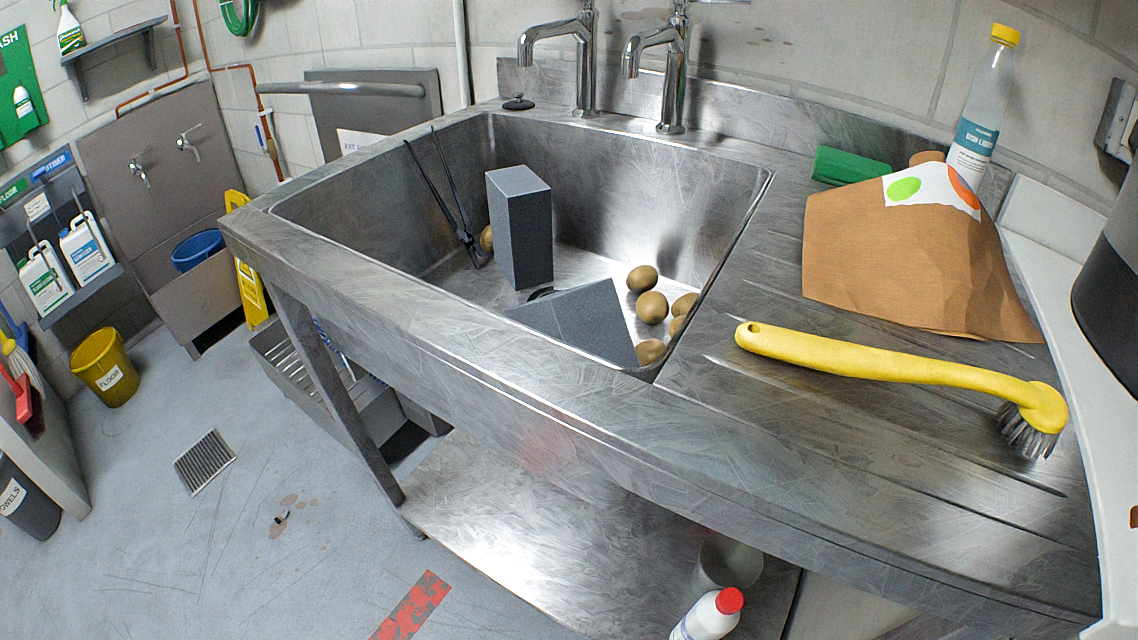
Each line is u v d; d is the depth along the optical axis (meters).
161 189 1.423
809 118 0.569
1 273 0.828
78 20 0.801
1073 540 0.159
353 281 0.344
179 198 1.515
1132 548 0.138
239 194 1.276
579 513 0.908
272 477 1.121
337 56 1.000
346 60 0.992
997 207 0.477
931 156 0.347
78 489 0.875
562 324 0.395
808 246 0.376
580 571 0.810
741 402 0.257
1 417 0.584
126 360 1.263
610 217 0.723
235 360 1.474
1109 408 0.230
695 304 0.328
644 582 0.792
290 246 0.389
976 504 0.192
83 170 1.078
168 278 1.569
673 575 0.802
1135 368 0.228
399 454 1.223
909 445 0.227
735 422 0.246
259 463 1.151
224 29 1.213
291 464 1.162
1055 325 0.316
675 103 0.610
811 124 0.573
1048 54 0.337
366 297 0.328
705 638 0.554
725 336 0.301
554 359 0.283
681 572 0.806
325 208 0.534
